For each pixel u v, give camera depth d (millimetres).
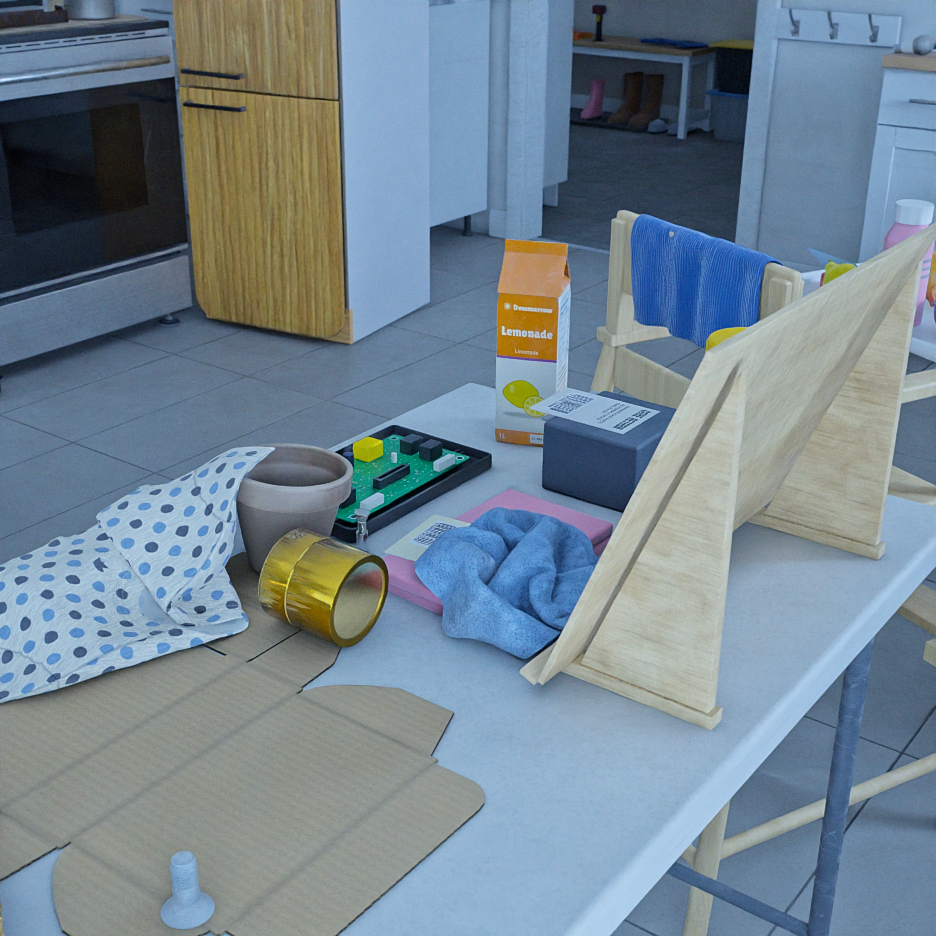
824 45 4264
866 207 3938
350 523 1297
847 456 1234
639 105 7615
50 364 3869
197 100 3931
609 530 1257
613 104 7833
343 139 3801
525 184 5121
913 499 1789
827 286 981
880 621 1194
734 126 7137
